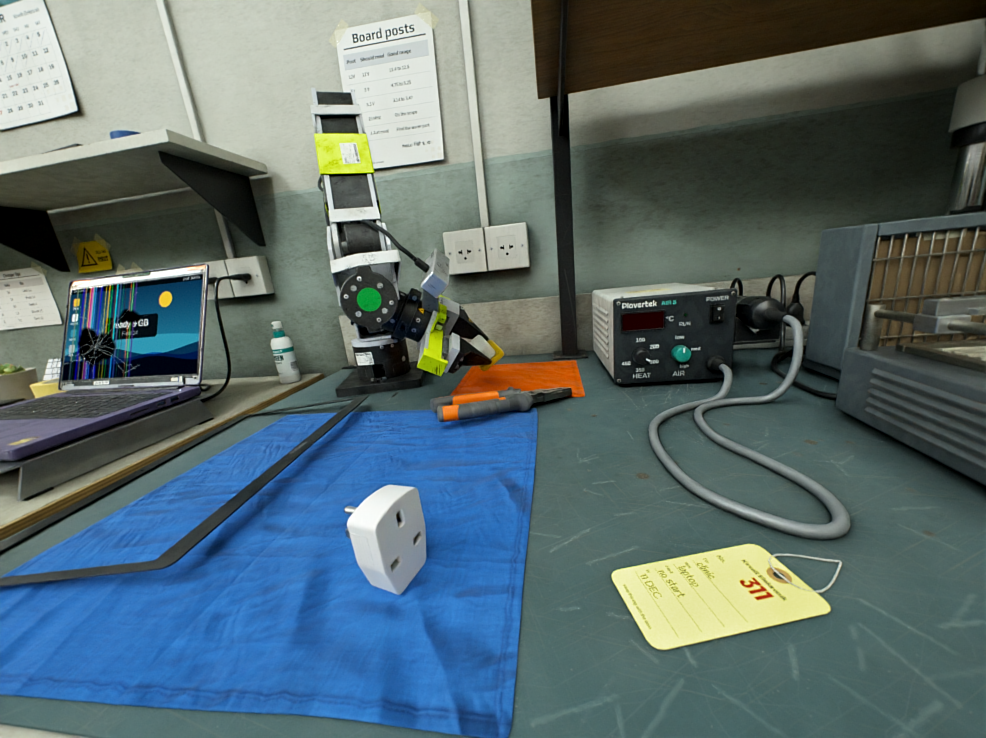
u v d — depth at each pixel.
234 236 0.838
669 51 0.500
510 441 0.390
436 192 0.745
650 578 0.208
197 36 0.732
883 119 0.607
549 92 0.583
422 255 0.785
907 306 0.412
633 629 0.181
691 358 0.490
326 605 0.212
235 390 0.808
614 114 0.662
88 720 0.166
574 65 0.511
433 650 0.180
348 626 0.197
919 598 0.182
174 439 0.554
